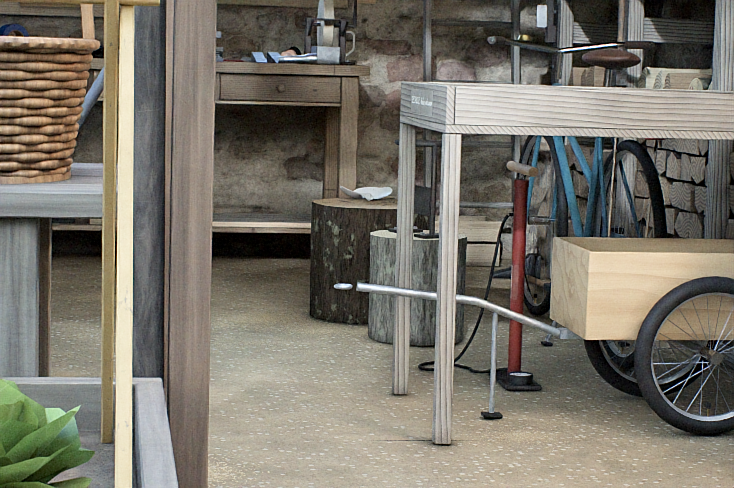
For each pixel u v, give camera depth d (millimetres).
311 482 3609
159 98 1832
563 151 5772
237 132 7605
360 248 5731
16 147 1942
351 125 7058
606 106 3947
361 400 4479
